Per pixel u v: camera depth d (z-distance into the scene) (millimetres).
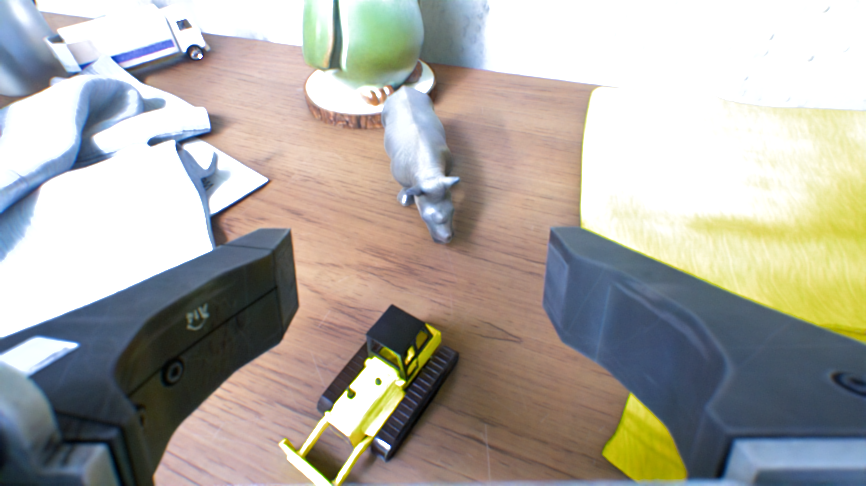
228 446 196
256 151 355
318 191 315
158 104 406
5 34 409
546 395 203
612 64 399
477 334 228
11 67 424
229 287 99
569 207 289
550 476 180
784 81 357
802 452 51
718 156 291
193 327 90
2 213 266
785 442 52
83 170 273
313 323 238
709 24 350
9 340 72
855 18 314
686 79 384
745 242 237
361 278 258
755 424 54
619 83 408
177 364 85
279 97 415
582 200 280
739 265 233
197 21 559
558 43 405
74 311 80
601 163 299
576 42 399
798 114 326
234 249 110
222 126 385
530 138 345
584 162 303
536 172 316
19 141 332
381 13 320
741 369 64
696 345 77
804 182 279
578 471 181
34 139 319
